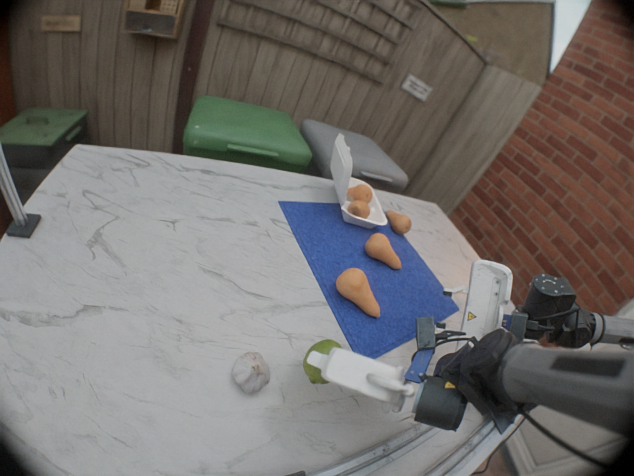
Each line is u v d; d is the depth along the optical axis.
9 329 0.181
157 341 0.300
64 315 0.248
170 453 0.199
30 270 0.253
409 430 0.307
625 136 0.643
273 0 0.889
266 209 0.628
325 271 0.541
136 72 0.915
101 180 0.462
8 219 0.765
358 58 1.227
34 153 0.612
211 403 0.270
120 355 0.258
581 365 0.082
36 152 0.614
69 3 0.522
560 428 0.770
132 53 0.841
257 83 1.189
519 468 0.857
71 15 0.564
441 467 0.259
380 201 0.933
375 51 1.200
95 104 0.925
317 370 0.286
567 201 0.985
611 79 0.646
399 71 1.342
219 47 0.987
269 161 0.853
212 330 0.351
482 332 0.342
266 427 0.273
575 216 0.941
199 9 0.802
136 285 0.344
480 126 1.513
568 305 0.249
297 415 0.301
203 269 0.426
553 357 0.112
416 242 0.810
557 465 0.668
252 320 0.393
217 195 0.593
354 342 0.430
